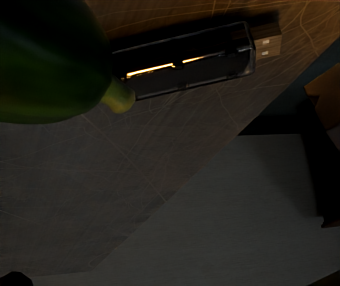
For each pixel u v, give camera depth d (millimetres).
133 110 195
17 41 78
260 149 2458
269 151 2464
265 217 2331
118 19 139
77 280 2063
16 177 249
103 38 98
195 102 196
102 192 291
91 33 94
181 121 211
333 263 2315
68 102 97
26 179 253
